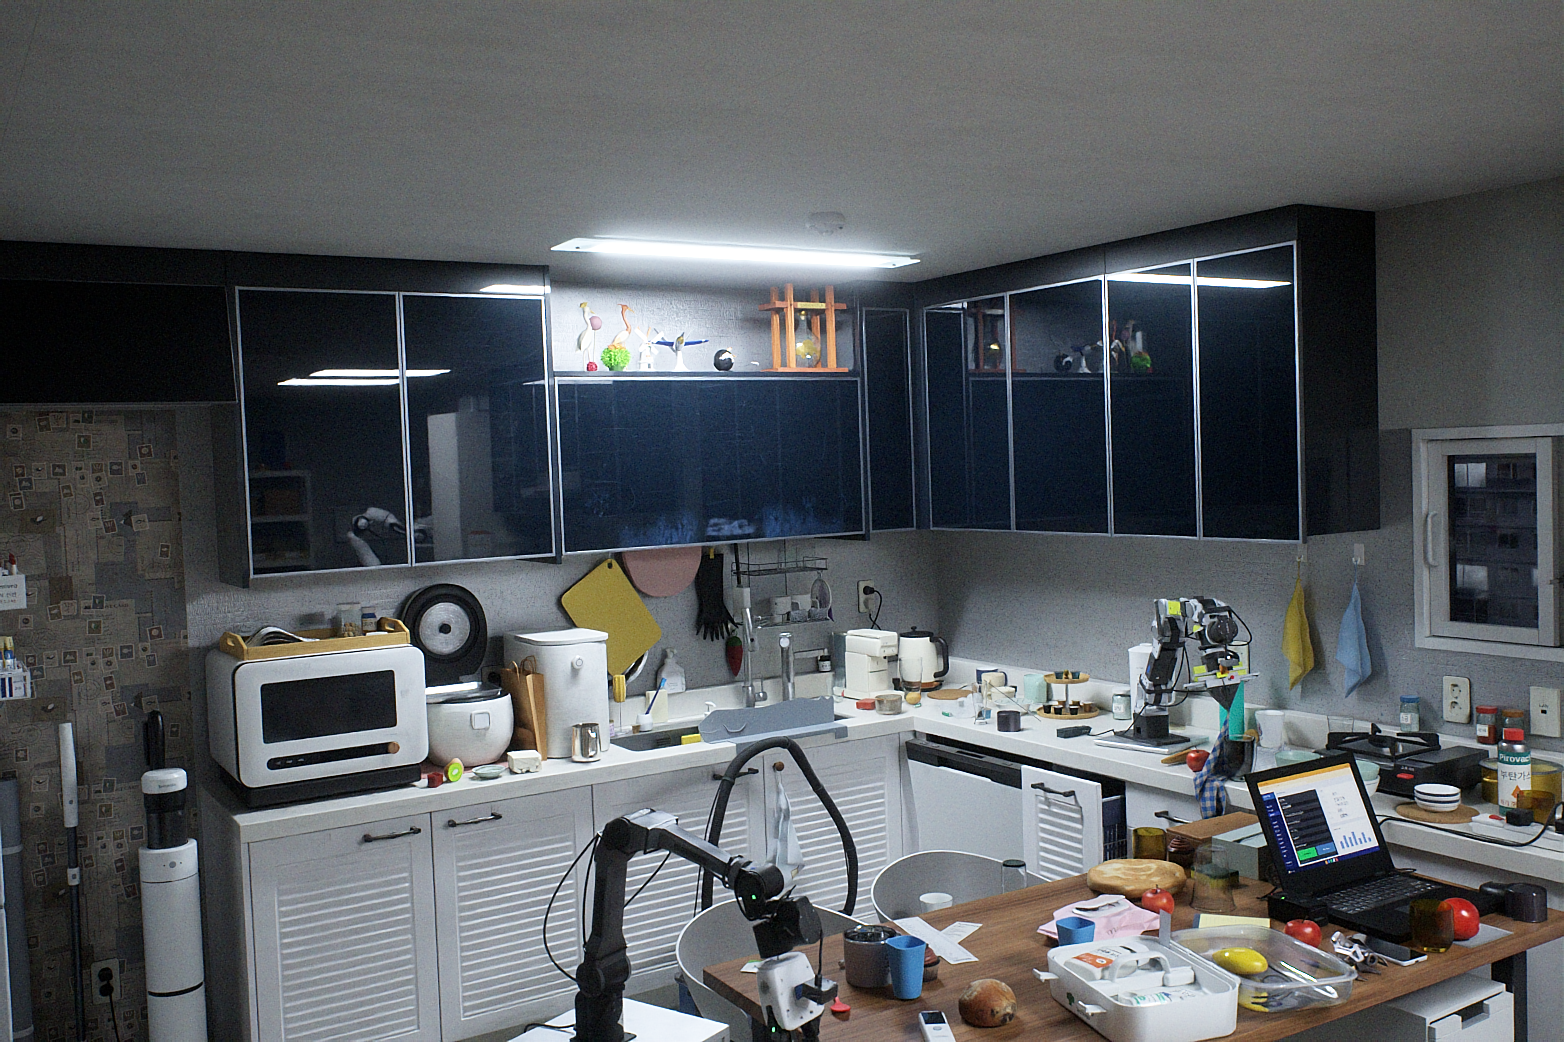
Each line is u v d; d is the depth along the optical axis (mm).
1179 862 3269
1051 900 3060
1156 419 4140
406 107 2398
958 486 4932
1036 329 4553
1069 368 4435
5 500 3849
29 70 2105
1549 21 2137
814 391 4867
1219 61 2294
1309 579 4117
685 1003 3956
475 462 4214
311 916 3747
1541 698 3536
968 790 4484
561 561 4368
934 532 5595
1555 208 3456
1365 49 2254
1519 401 3559
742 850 4470
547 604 4710
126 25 1914
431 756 4221
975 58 2225
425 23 1952
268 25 1936
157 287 3729
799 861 4491
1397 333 3838
